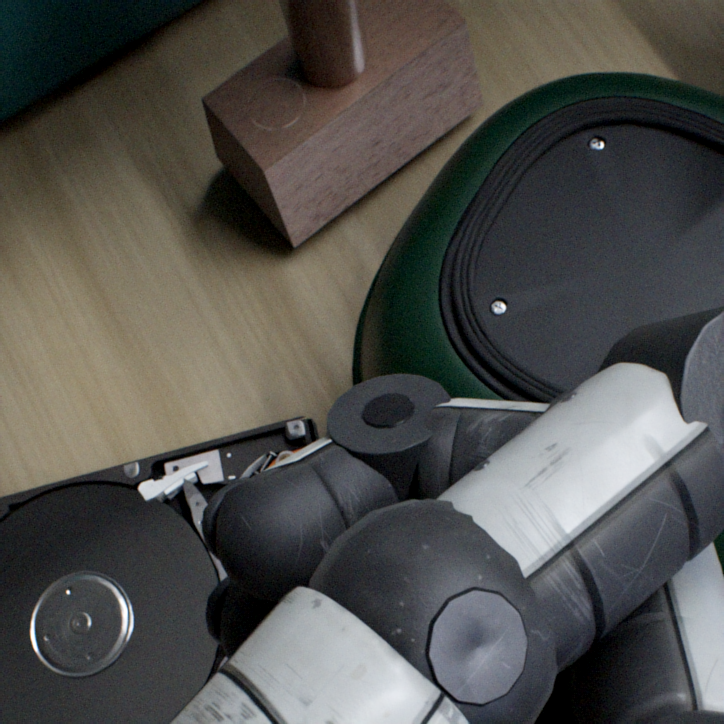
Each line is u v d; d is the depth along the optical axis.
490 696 0.175
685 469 0.186
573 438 0.185
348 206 0.372
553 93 0.316
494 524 0.180
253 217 0.379
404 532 0.177
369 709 0.168
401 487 0.238
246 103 0.351
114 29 0.381
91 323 0.373
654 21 0.388
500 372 0.290
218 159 0.385
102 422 0.365
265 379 0.365
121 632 0.340
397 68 0.351
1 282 0.379
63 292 0.376
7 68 0.371
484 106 0.383
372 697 0.168
